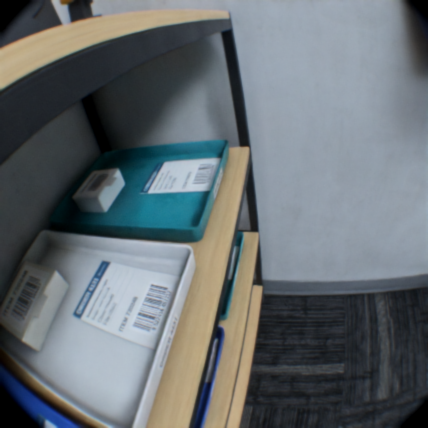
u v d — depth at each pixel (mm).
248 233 739
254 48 452
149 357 251
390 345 725
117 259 373
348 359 746
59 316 301
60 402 198
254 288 924
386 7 297
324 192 662
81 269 366
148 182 512
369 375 666
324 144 569
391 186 594
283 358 819
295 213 733
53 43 66
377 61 395
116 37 105
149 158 589
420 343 671
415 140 485
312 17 374
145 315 293
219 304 318
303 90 493
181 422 190
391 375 628
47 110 72
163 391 220
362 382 655
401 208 631
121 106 598
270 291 1037
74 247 405
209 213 403
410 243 713
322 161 601
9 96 53
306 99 506
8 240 358
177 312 277
